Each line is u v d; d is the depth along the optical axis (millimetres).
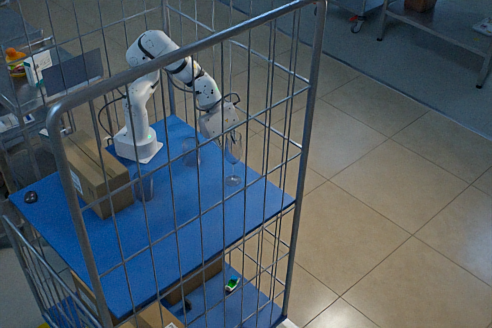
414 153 3619
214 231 1893
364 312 2736
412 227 3150
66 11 4973
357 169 3498
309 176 3444
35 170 2684
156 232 1885
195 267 1784
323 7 1486
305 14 4984
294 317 2711
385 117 3894
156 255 1814
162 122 2322
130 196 1948
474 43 4110
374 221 3180
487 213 3235
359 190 3362
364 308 2753
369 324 2686
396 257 2991
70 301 2537
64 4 5073
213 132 1910
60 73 1894
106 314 1551
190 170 2112
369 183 3407
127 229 1893
